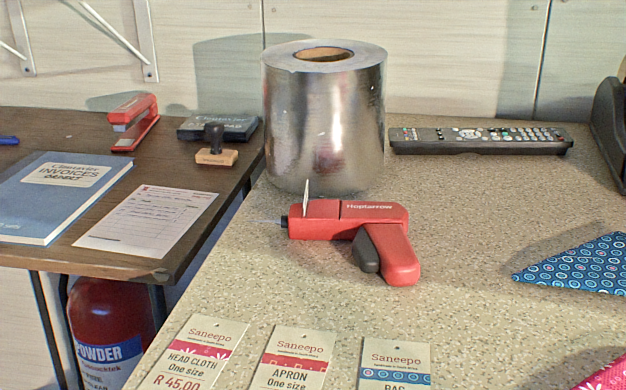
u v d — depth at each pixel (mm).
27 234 665
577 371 455
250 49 953
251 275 573
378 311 522
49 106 1076
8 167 849
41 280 1265
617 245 586
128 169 830
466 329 500
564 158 784
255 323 512
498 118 918
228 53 963
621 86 760
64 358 1355
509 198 694
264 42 945
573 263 562
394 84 929
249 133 918
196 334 501
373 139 701
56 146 911
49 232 667
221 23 944
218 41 958
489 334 494
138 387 452
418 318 513
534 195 699
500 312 518
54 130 968
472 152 794
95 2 973
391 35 898
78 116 1022
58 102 1069
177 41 972
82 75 1035
